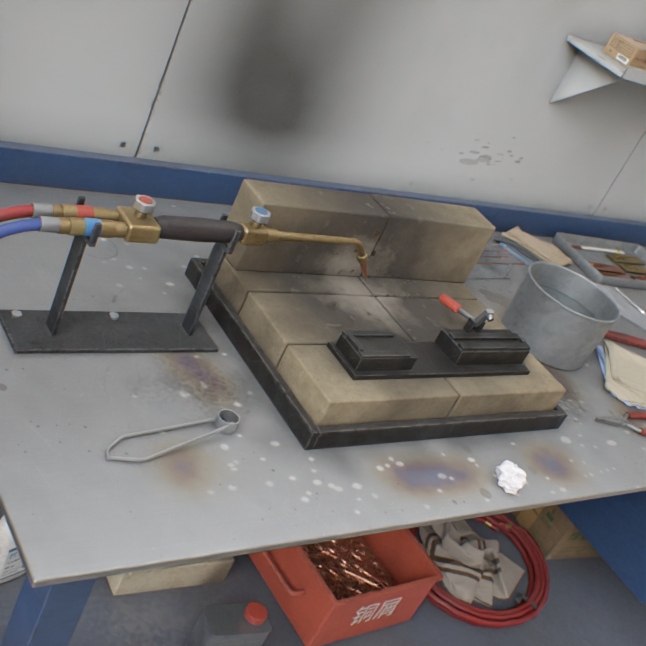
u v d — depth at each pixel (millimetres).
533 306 1692
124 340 1271
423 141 1922
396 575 2054
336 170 1858
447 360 1425
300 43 1635
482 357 1443
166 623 1801
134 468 1095
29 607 1028
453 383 1395
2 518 1672
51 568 938
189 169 1638
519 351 1483
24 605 1038
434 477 1311
